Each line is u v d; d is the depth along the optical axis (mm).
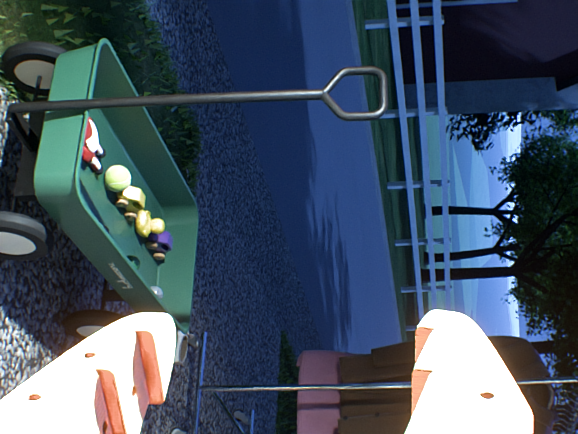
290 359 5995
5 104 2152
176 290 2610
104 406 105
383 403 3433
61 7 2480
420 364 101
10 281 2144
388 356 3473
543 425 3253
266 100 1818
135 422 112
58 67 1957
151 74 3294
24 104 1870
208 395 3921
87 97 1893
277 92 1812
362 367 3483
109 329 113
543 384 3367
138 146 2385
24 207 2239
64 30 2468
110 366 104
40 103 1866
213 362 4036
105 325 2375
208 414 3904
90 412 101
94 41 2755
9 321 2124
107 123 2273
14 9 2209
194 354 3735
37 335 2278
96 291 2698
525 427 90
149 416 3122
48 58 2063
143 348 114
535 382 3216
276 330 5588
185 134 3747
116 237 2312
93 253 2076
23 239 1918
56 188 1825
